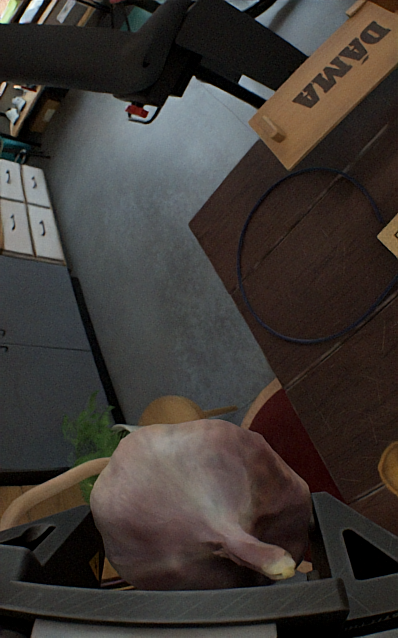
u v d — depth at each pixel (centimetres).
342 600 5.8
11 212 243.9
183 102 192.4
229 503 9.1
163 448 10.2
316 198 41.4
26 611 5.9
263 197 46.2
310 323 40.4
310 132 37.2
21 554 7.2
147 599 6.3
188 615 5.9
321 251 40.4
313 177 41.8
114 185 227.9
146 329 189.1
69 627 5.9
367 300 36.3
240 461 9.8
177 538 9.0
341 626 6.0
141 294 195.0
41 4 287.2
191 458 9.8
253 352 144.3
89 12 256.0
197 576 8.9
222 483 9.4
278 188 45.1
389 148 35.6
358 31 33.5
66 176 281.2
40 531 9.9
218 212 51.5
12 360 173.9
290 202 43.7
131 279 202.5
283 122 39.7
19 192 262.5
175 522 9.1
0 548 7.3
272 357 43.2
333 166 40.1
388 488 32.2
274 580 9.8
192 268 171.8
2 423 151.2
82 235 247.3
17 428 153.7
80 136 276.4
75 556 9.5
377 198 36.4
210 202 52.7
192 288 170.4
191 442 10.2
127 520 9.3
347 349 37.2
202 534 8.8
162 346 179.6
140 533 9.1
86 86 73.6
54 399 173.3
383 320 35.0
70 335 203.4
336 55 35.4
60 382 181.2
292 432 70.2
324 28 133.9
